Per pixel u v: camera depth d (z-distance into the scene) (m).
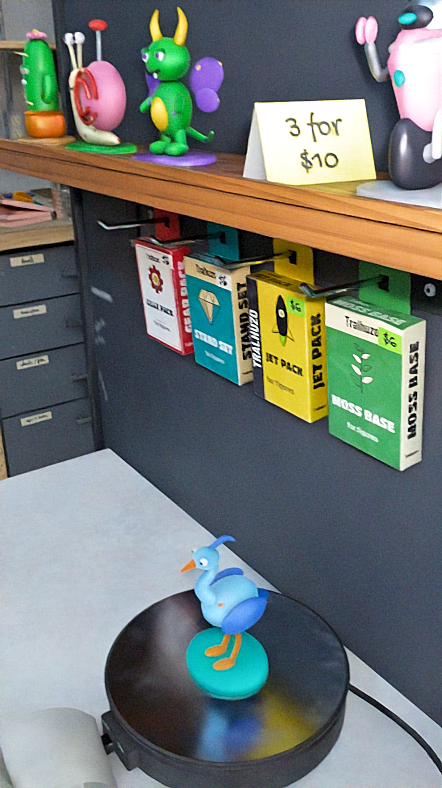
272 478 0.646
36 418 2.112
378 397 0.475
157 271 0.676
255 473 0.667
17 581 0.695
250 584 0.518
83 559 0.725
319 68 0.482
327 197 0.324
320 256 0.513
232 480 0.705
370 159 0.423
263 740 0.478
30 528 0.776
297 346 0.531
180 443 0.778
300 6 0.484
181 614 0.591
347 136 0.417
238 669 0.529
